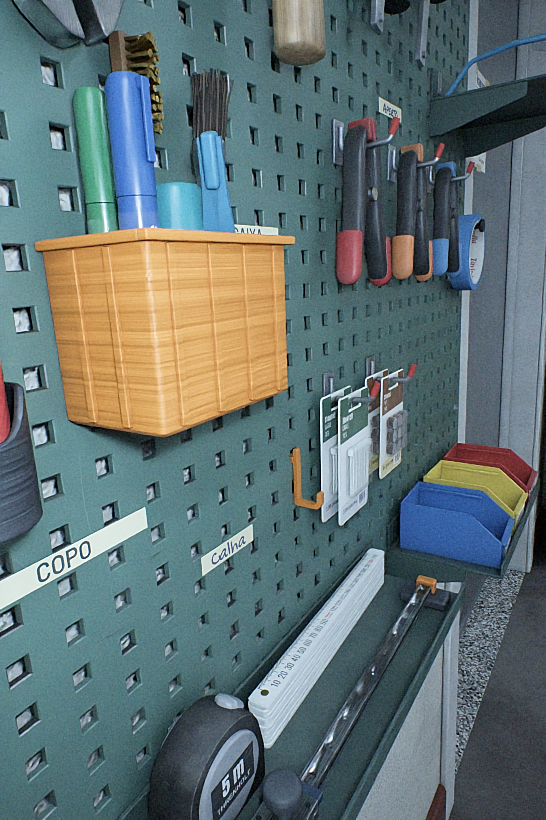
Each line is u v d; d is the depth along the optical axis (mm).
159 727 318
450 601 521
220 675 366
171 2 279
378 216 447
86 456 258
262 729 366
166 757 299
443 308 736
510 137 727
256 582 397
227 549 360
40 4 203
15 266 244
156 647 311
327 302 451
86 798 276
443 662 995
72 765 267
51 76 251
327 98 423
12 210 218
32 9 205
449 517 587
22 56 216
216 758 295
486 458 792
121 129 207
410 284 618
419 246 554
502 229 1645
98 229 230
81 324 223
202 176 231
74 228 242
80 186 243
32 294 228
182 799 286
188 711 318
